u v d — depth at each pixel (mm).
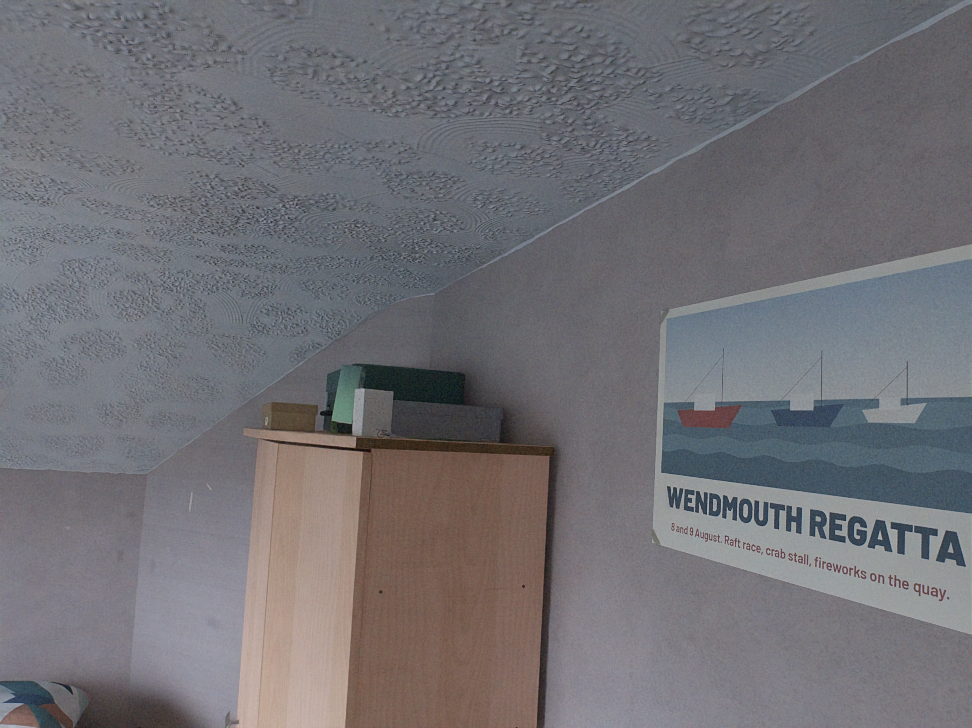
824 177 917
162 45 934
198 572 2830
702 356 1119
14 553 2775
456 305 2311
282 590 1534
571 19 838
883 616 776
